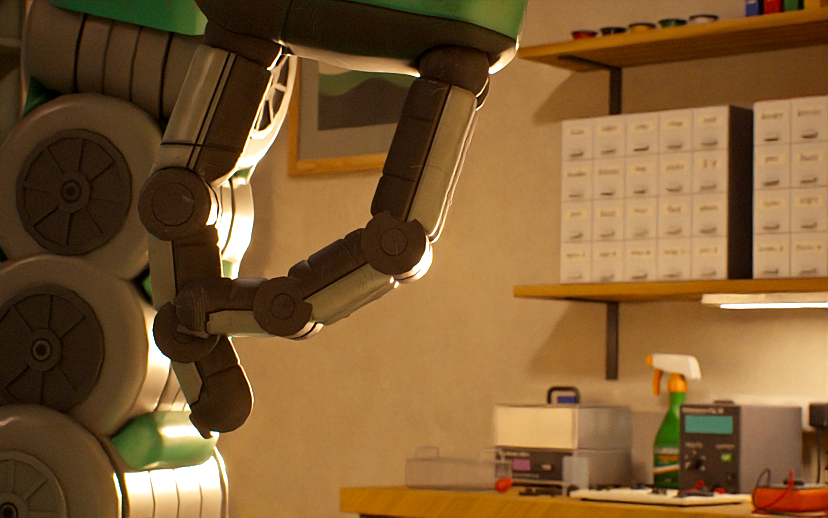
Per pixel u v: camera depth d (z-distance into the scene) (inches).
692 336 129.22
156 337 20.23
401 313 146.74
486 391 140.67
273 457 154.78
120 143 35.25
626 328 132.83
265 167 157.82
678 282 121.43
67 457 34.30
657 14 133.01
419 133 19.80
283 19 20.02
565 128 128.72
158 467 36.05
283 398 154.51
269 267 156.66
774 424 117.89
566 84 137.83
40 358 35.10
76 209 35.24
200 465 38.21
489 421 140.28
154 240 20.35
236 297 19.83
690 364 124.72
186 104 20.42
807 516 97.38
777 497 102.01
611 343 133.39
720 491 109.62
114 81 36.03
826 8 115.81
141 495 35.22
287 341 154.67
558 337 136.66
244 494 156.68
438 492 114.39
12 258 35.74
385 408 147.13
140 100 35.99
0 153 35.98
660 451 125.10
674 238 122.31
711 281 119.82
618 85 134.58
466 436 141.61
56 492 34.16
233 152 20.48
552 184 138.01
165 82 35.66
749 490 115.39
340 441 150.01
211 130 20.31
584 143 127.58
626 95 134.26
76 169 35.33
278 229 156.29
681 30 122.66
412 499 113.63
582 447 121.85
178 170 20.31
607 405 124.26
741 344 126.65
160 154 20.48
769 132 118.25
